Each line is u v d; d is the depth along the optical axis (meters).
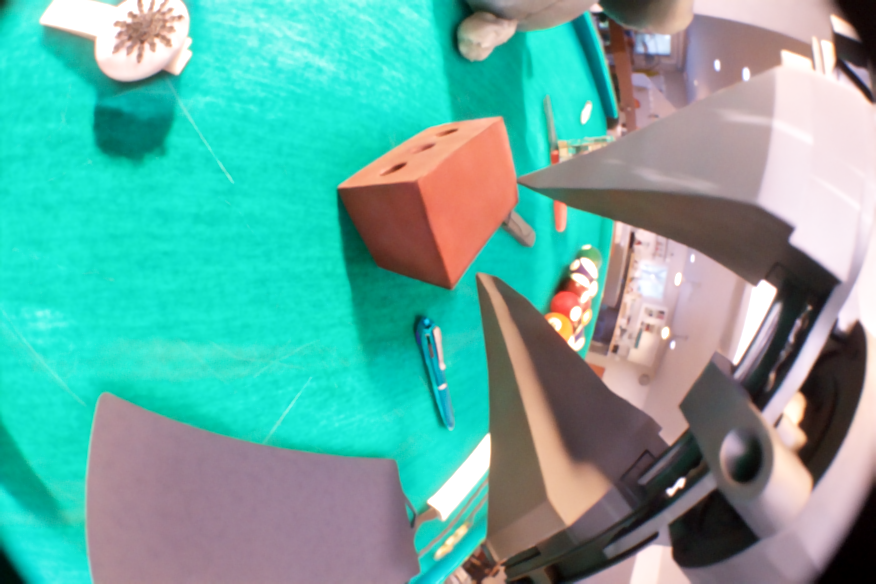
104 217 0.055
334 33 0.100
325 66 0.103
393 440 0.201
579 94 0.424
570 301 0.405
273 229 0.108
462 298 0.228
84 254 0.050
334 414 0.152
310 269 0.125
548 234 0.367
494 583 3.499
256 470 0.098
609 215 0.066
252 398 0.112
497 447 0.053
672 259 5.119
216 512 0.068
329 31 0.098
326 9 0.092
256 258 0.105
